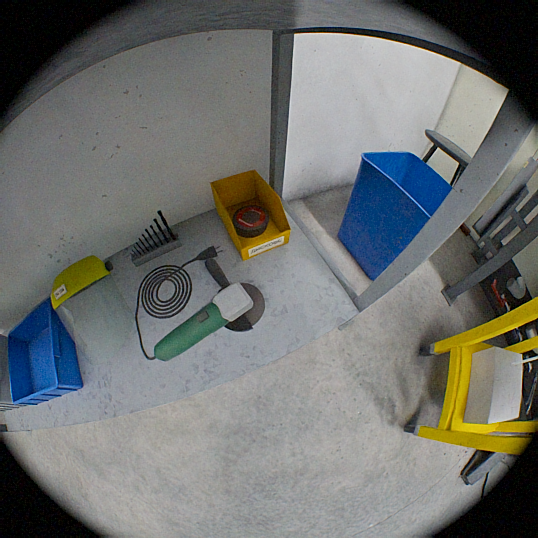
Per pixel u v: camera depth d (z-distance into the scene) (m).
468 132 0.566
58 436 0.348
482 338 0.316
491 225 0.437
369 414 0.508
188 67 0.278
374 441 0.456
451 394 0.343
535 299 0.154
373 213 0.568
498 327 0.260
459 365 0.376
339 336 0.641
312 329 0.496
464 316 0.652
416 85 0.464
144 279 0.549
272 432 0.495
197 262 0.584
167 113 0.372
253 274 0.567
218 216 0.671
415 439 0.432
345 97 0.511
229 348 0.472
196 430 0.488
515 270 0.525
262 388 0.564
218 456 0.447
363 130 0.688
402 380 0.554
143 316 0.502
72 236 0.485
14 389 0.223
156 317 0.496
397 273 0.338
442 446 0.385
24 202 0.264
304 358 0.609
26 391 0.276
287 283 0.555
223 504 0.345
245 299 0.438
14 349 0.305
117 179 0.452
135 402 0.387
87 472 0.301
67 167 0.310
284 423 0.510
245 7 0.068
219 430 0.493
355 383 0.564
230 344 0.477
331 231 0.850
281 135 0.503
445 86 0.448
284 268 0.577
